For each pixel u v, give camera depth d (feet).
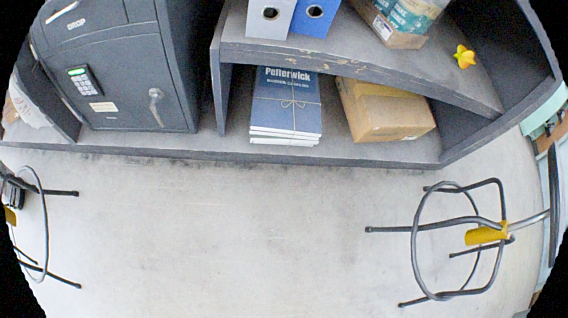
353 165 2.942
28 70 0.784
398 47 1.591
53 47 0.833
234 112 2.605
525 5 0.370
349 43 1.470
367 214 2.816
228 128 2.519
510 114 1.678
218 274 2.223
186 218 2.369
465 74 1.827
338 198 2.818
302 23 1.321
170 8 1.012
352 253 2.595
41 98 1.169
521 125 5.163
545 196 4.420
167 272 2.097
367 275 2.522
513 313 2.514
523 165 4.502
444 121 3.133
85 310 1.515
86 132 2.105
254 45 1.300
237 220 2.486
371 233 2.733
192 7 1.435
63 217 1.899
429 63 1.660
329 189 2.837
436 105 3.307
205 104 2.536
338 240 2.624
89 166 2.257
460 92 1.643
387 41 1.534
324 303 2.310
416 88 1.665
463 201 3.261
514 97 1.700
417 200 3.050
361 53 1.456
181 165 2.568
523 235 3.492
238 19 1.351
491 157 3.950
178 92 1.706
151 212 2.295
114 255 1.986
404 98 2.656
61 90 1.319
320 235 2.607
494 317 2.462
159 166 2.503
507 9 1.314
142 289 1.937
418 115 2.607
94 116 1.859
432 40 1.881
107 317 1.618
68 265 1.683
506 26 1.494
